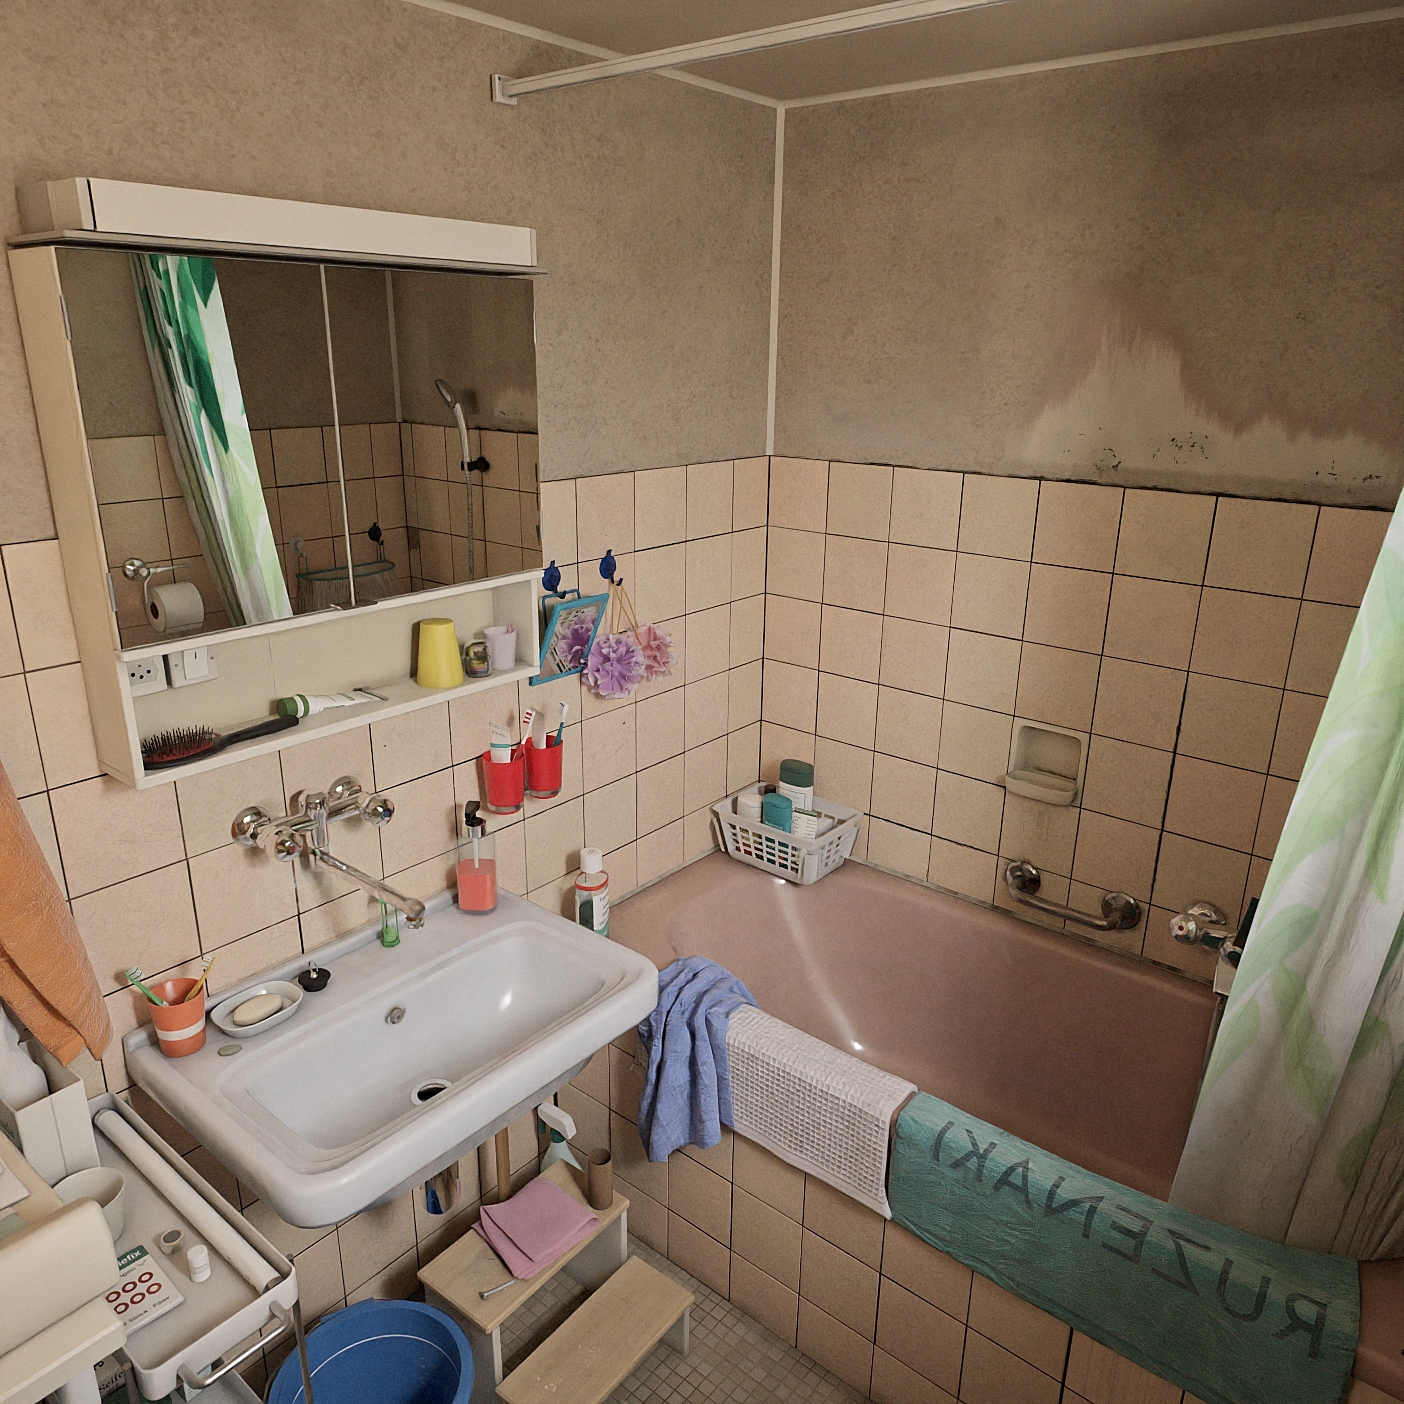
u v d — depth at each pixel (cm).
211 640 132.1
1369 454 163.7
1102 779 202.7
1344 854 122.1
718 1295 203.4
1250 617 179.4
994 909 224.6
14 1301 89.3
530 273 155.8
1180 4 148.4
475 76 158.4
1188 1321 139.0
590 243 182.3
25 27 115.1
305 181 142.1
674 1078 185.5
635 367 196.8
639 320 195.1
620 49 174.9
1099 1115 210.4
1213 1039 192.0
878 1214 171.8
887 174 201.8
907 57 177.5
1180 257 173.7
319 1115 152.6
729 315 214.0
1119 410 185.3
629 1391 184.6
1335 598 170.7
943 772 224.5
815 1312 187.1
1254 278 167.8
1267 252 165.9
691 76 191.2
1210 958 197.7
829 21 125.4
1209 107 166.2
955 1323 166.9
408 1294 201.8
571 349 184.0
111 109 123.0
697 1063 183.3
